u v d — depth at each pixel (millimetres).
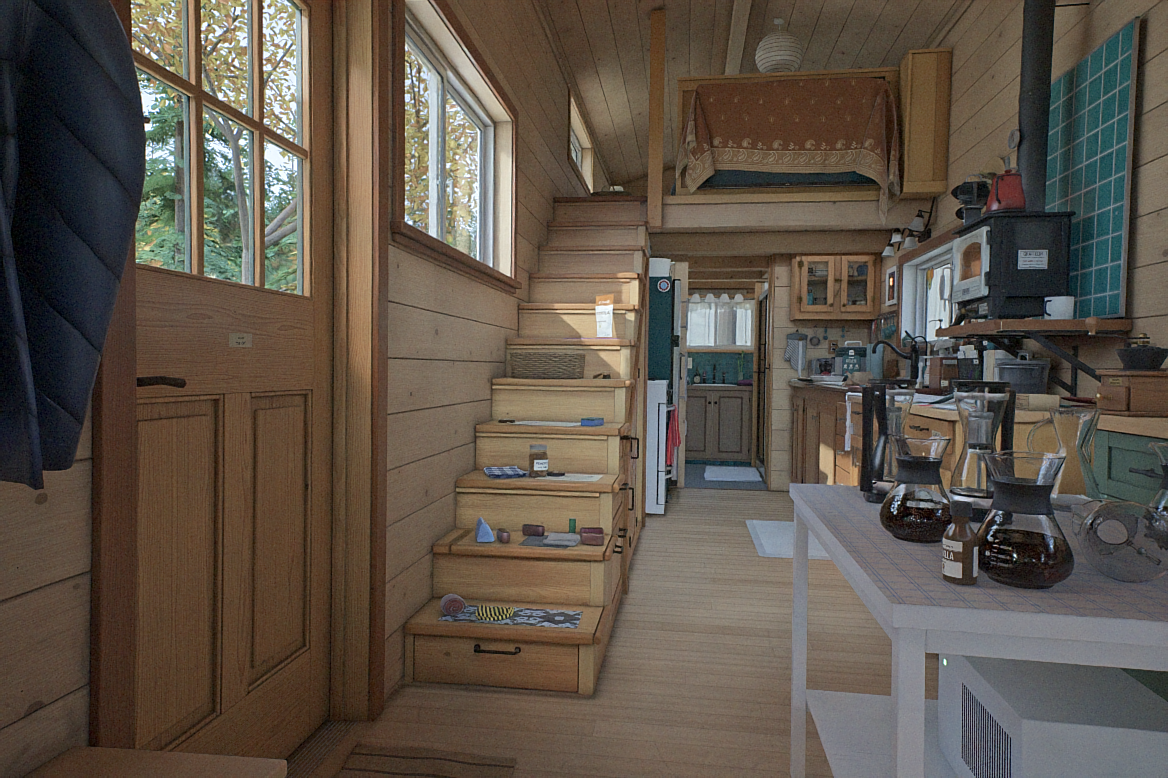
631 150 7324
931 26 4529
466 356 3010
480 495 2891
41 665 1060
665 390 5097
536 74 4275
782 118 4588
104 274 885
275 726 1860
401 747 1975
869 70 4616
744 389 7837
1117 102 2629
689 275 7562
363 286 2104
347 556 2130
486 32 3234
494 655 2361
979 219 2862
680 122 4781
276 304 1821
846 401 3939
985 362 3381
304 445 1994
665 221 4790
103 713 1148
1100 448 1871
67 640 1102
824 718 1697
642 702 2279
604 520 2828
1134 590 988
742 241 5707
